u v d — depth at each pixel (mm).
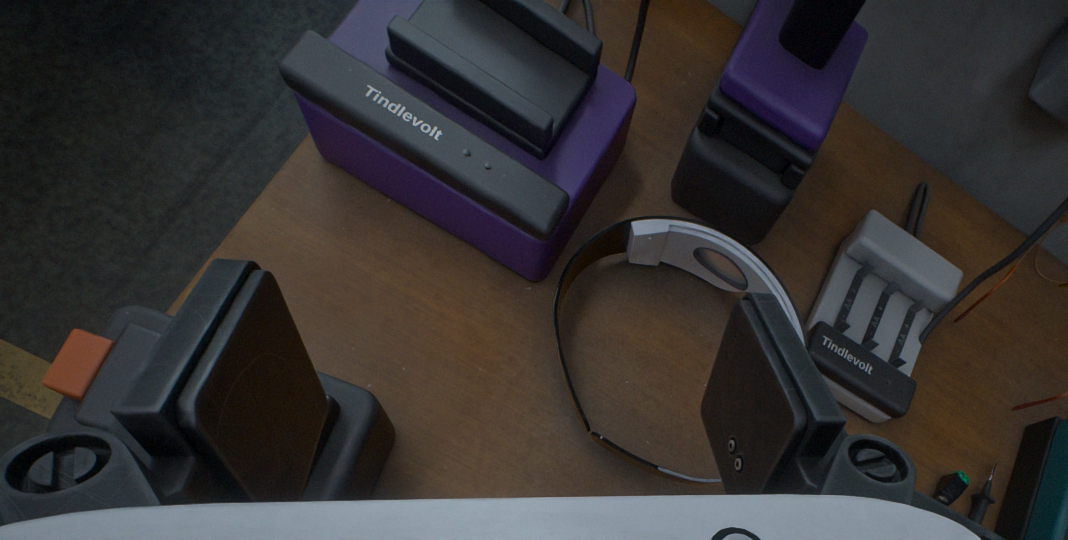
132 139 980
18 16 959
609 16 352
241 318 74
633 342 326
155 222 972
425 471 285
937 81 377
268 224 282
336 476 232
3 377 884
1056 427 370
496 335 305
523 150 280
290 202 286
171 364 64
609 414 316
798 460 82
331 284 286
